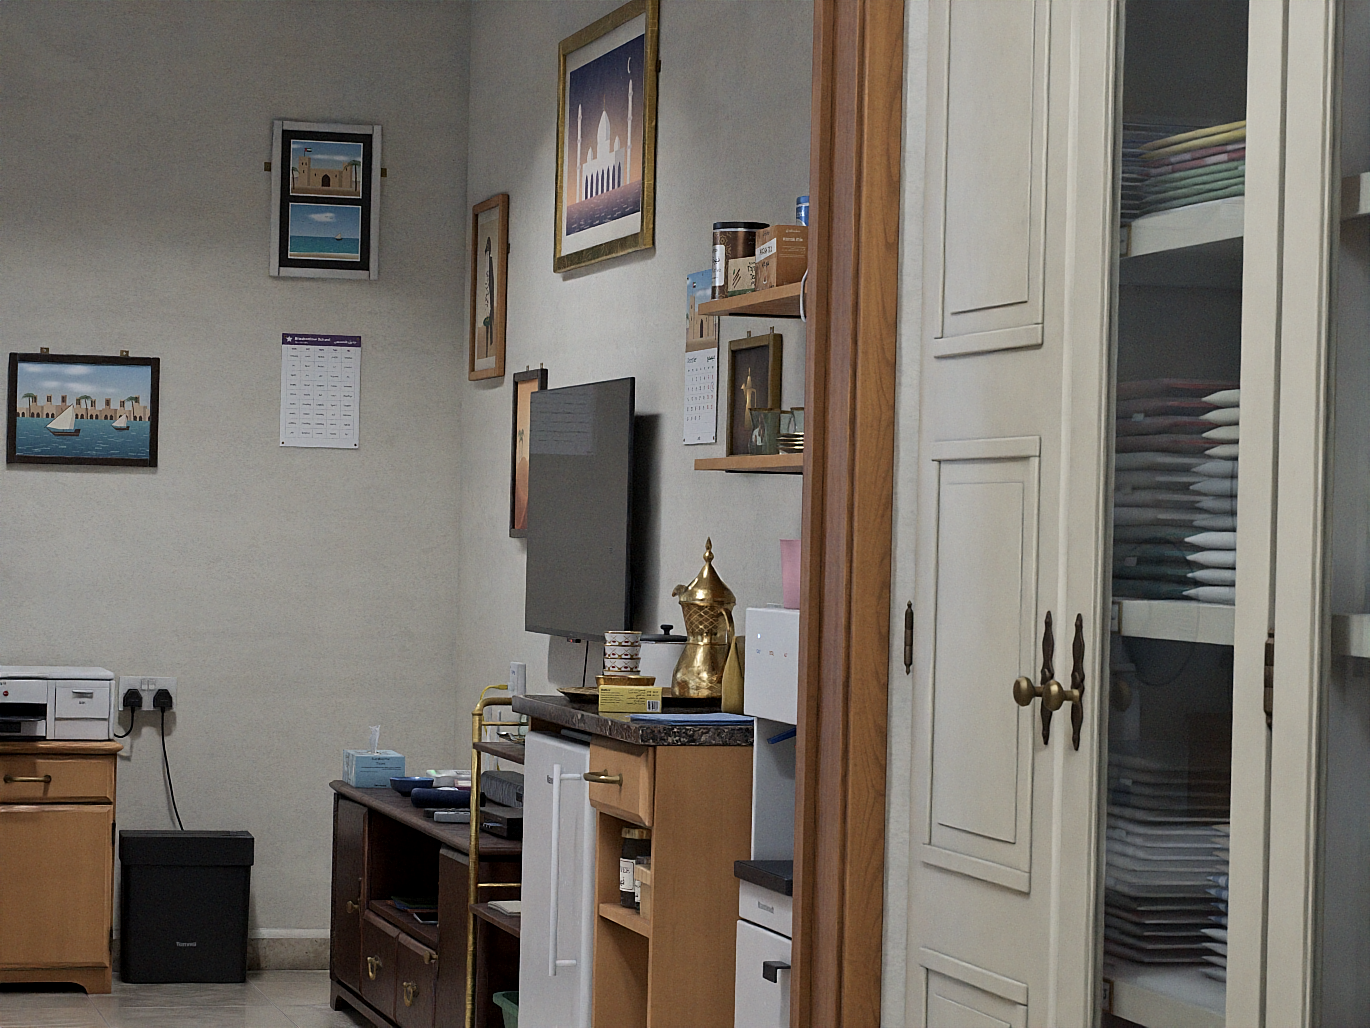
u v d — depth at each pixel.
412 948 7.524
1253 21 2.668
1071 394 3.028
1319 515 2.545
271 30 9.236
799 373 6.381
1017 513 3.128
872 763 3.443
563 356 8.223
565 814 5.781
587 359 7.988
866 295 3.440
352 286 9.294
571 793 5.743
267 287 9.235
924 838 3.345
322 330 9.273
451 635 9.366
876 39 3.442
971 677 3.235
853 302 3.449
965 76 3.290
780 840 5.257
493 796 7.932
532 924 5.999
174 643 9.174
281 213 9.232
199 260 9.189
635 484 7.532
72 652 9.105
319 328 9.271
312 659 9.269
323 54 9.272
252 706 9.228
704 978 5.299
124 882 8.892
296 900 9.259
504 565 8.801
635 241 7.484
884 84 3.444
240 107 9.216
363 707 9.305
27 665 9.076
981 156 3.242
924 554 3.379
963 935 3.246
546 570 8.059
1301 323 2.573
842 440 3.463
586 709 5.691
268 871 9.240
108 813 8.677
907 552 3.464
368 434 9.306
